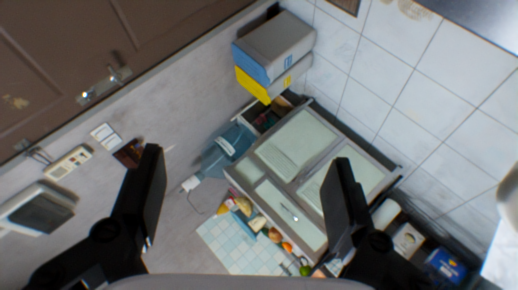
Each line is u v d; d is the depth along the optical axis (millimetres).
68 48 1162
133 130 1691
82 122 1409
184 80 1715
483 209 1637
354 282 108
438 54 1262
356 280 113
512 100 1154
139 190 125
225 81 1989
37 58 1109
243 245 2233
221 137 2185
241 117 2240
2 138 1210
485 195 1563
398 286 121
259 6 1735
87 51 1221
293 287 102
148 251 2238
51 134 1339
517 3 184
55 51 1136
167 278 99
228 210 2265
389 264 125
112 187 1887
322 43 1763
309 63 1918
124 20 1248
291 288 101
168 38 1455
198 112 2004
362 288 105
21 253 1707
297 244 1720
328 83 1966
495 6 193
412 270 125
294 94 2397
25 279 1880
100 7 1146
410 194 2069
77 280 108
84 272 109
